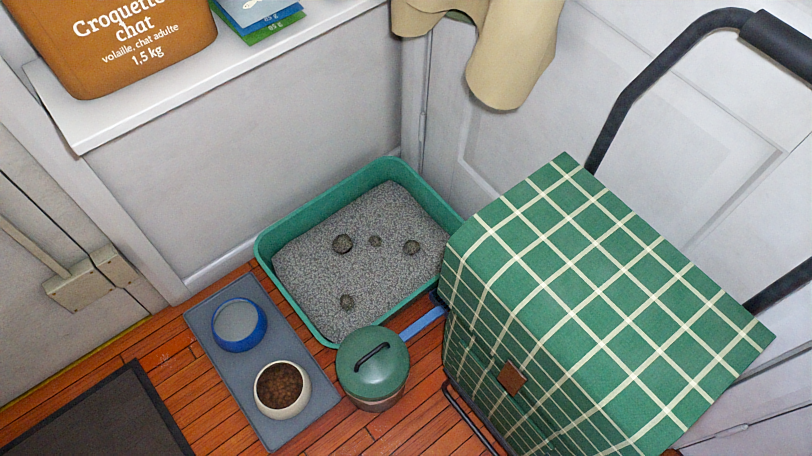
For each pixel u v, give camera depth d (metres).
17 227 0.901
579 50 0.815
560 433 0.761
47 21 0.602
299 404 1.213
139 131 0.935
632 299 0.660
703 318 0.651
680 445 1.187
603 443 0.666
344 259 1.365
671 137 0.766
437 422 1.235
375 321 1.216
